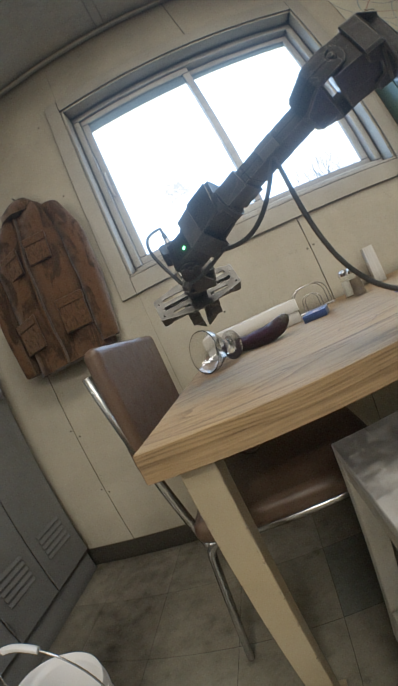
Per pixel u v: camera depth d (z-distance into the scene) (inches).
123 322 50.03
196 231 15.69
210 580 40.65
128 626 36.03
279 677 21.72
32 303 46.89
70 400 52.47
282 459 28.29
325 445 26.86
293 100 10.54
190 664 26.86
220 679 23.71
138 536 53.71
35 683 19.21
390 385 46.11
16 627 31.45
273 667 23.16
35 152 49.09
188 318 48.79
